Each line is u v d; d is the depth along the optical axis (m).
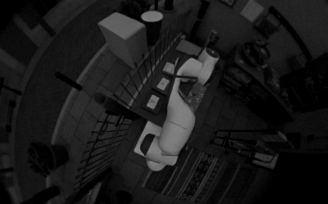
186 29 1.598
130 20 1.178
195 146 1.798
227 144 1.619
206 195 1.598
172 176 1.630
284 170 1.540
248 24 0.941
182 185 1.609
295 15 0.326
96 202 1.036
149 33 1.718
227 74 1.592
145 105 0.957
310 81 0.692
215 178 1.698
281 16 0.484
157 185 1.559
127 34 1.113
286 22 0.503
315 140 0.614
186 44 1.235
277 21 0.602
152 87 1.042
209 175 1.702
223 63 1.295
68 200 0.384
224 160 1.796
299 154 0.877
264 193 1.690
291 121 1.399
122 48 1.400
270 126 2.024
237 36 1.227
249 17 0.838
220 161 1.783
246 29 1.030
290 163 1.415
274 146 0.977
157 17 1.479
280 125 1.700
